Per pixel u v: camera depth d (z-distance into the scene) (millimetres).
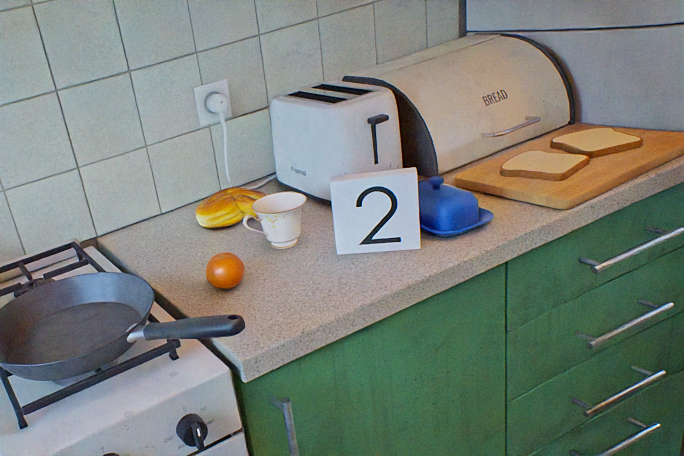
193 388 842
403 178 996
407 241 1039
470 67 1365
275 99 1338
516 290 1094
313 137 1231
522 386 1183
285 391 939
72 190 1313
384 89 1223
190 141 1394
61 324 962
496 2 1518
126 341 838
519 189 1121
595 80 1381
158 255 1220
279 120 1329
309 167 1276
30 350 911
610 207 1096
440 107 1295
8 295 1207
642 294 1254
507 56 1394
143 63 1298
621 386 1322
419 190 1109
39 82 1224
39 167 1270
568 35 1399
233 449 896
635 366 1310
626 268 1208
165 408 832
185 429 831
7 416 862
